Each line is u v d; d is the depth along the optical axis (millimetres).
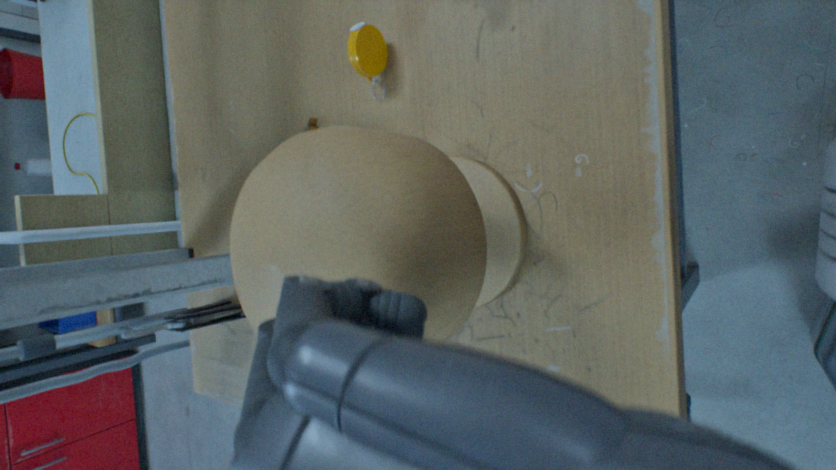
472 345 471
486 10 440
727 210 1056
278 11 603
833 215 253
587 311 404
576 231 405
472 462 76
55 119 1165
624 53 375
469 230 319
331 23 552
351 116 544
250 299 317
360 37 472
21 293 402
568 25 398
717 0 1043
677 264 384
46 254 711
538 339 431
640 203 375
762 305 1031
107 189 781
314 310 112
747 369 1053
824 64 948
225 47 671
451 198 312
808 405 996
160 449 2641
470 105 456
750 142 1025
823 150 957
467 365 85
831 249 255
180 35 735
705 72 1064
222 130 688
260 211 304
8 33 2596
